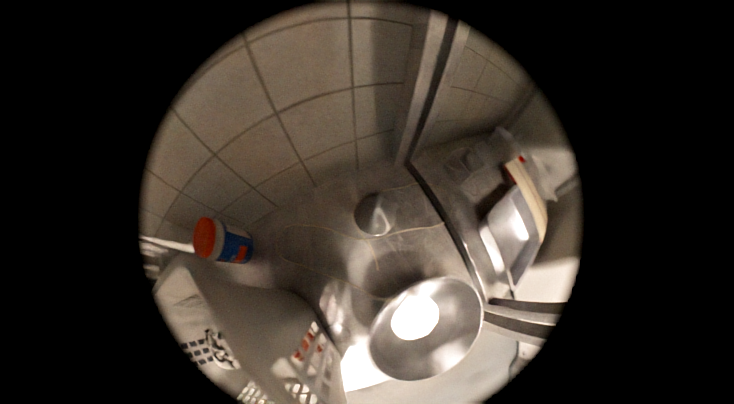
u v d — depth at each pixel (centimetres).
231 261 24.7
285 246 33.2
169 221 15.0
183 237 22.9
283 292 24.4
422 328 26.1
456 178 39.0
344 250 32.9
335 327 27.0
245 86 10.4
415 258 32.0
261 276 30.5
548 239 26.7
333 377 13.3
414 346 23.4
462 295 23.1
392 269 31.4
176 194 13.7
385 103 26.3
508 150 36.8
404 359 20.4
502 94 25.9
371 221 31.2
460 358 14.5
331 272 31.3
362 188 37.8
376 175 39.1
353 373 22.1
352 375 21.8
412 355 21.3
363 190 37.6
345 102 22.8
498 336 33.9
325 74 15.5
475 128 49.9
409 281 30.3
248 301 11.0
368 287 30.2
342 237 33.9
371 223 31.5
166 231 15.1
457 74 19.4
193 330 12.4
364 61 15.0
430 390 27.7
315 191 37.8
